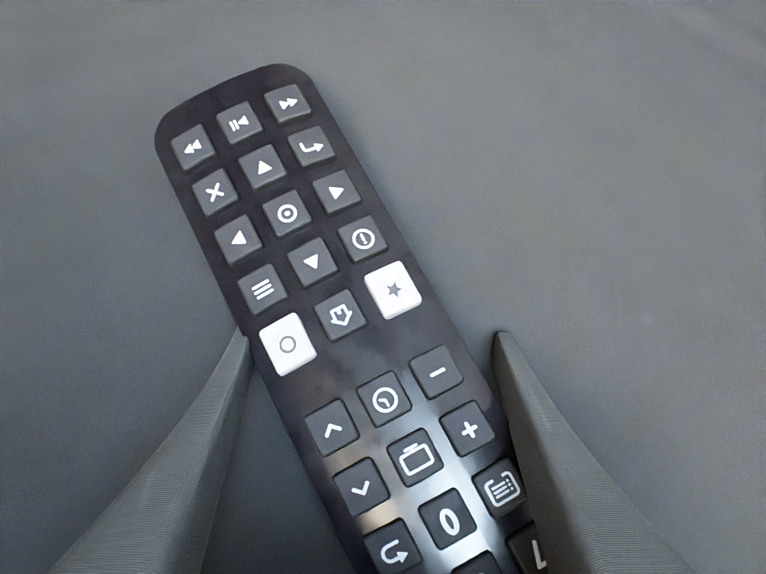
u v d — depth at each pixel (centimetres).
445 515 11.3
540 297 14.7
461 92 16.3
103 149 16.0
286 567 13.1
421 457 11.6
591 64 16.5
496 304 14.7
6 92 16.5
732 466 13.6
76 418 14.0
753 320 14.5
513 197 15.4
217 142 13.7
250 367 12.9
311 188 13.4
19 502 13.5
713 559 13.1
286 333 12.4
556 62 16.5
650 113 16.1
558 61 16.5
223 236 13.0
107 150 15.9
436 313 12.8
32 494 13.6
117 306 14.8
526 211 15.3
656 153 15.7
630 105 16.1
